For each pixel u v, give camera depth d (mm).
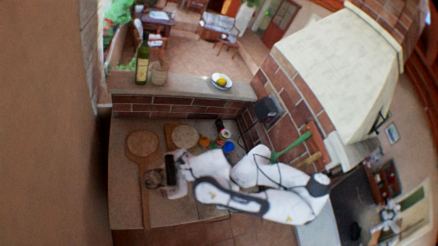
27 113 285
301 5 3702
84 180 772
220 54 4484
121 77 869
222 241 1564
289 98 847
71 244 430
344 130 538
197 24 4783
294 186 570
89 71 837
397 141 1530
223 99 1139
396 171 1407
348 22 555
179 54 3889
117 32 2260
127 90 840
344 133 535
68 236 428
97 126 1197
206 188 491
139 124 1114
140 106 1045
